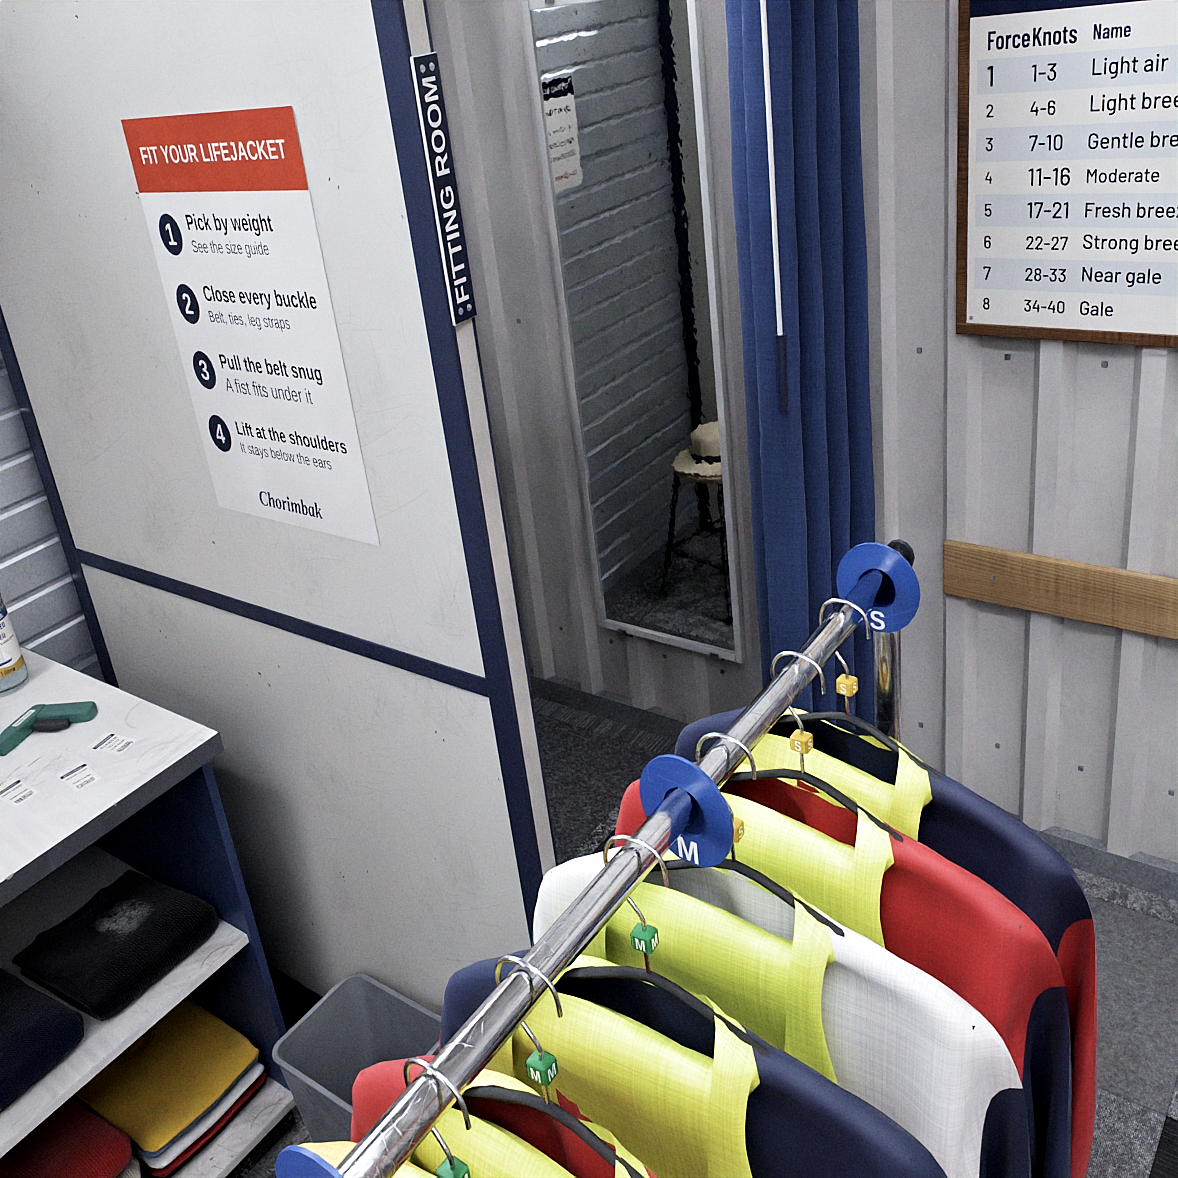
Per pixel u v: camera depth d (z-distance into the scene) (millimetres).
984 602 2709
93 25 1746
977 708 2828
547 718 3657
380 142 1481
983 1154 892
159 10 1642
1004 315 2391
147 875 2409
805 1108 786
